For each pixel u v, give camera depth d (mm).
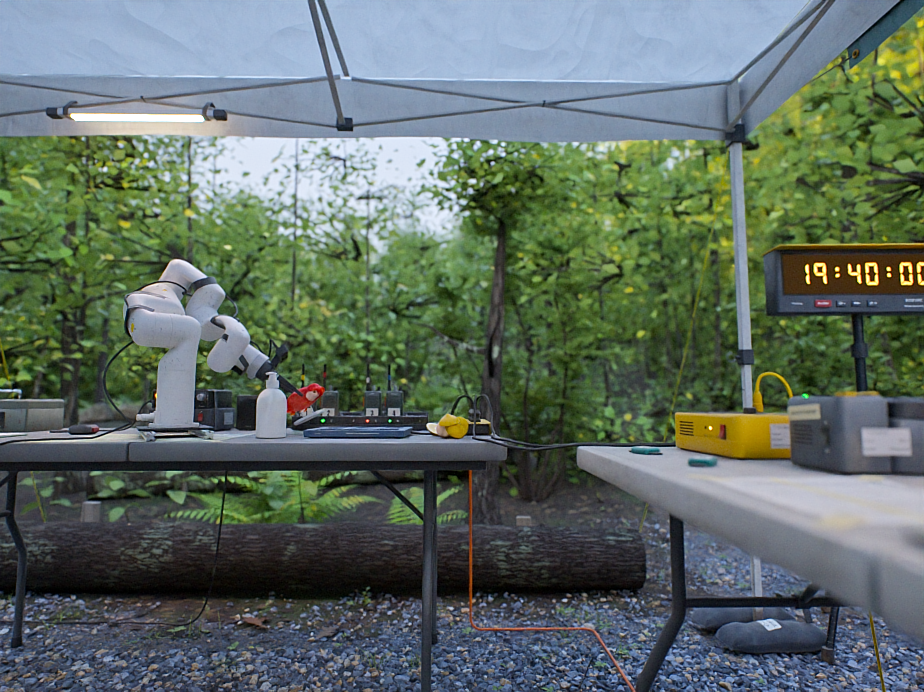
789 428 883
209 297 1806
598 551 2486
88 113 2081
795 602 1063
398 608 2355
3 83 2157
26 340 4307
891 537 413
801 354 4857
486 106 2253
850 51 1664
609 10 2019
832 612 1893
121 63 2180
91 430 1705
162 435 1639
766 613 2092
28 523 2617
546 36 2091
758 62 2117
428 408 8974
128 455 1379
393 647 1959
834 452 767
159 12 2005
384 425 1923
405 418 1927
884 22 1534
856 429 757
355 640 2027
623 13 2029
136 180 4498
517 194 4005
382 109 2245
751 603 1061
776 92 2010
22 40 2097
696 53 2166
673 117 2261
